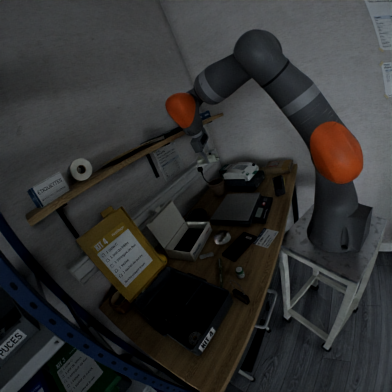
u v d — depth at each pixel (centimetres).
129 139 91.6
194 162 133.7
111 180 83.3
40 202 45.8
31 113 54.2
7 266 20.2
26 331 23.3
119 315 61.6
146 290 62.5
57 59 59.2
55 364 40.2
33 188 44.3
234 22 94.9
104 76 78.7
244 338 41.3
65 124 65.7
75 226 69.0
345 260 53.2
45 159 59.9
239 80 55.7
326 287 115.0
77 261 64.6
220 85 55.5
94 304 71.7
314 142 46.5
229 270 65.0
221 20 97.7
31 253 54.0
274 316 114.7
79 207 70.8
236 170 115.1
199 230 92.6
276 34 87.4
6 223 42.7
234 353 38.5
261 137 132.1
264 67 40.9
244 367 76.1
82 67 69.1
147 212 93.8
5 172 47.9
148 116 101.7
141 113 97.7
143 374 37.7
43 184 46.9
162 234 82.9
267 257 63.4
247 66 43.1
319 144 45.4
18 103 49.5
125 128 89.6
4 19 34.5
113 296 66.3
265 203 89.8
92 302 71.1
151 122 103.5
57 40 57.2
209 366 37.3
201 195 140.8
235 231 83.8
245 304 50.5
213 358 39.0
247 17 89.1
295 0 68.5
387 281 89.8
